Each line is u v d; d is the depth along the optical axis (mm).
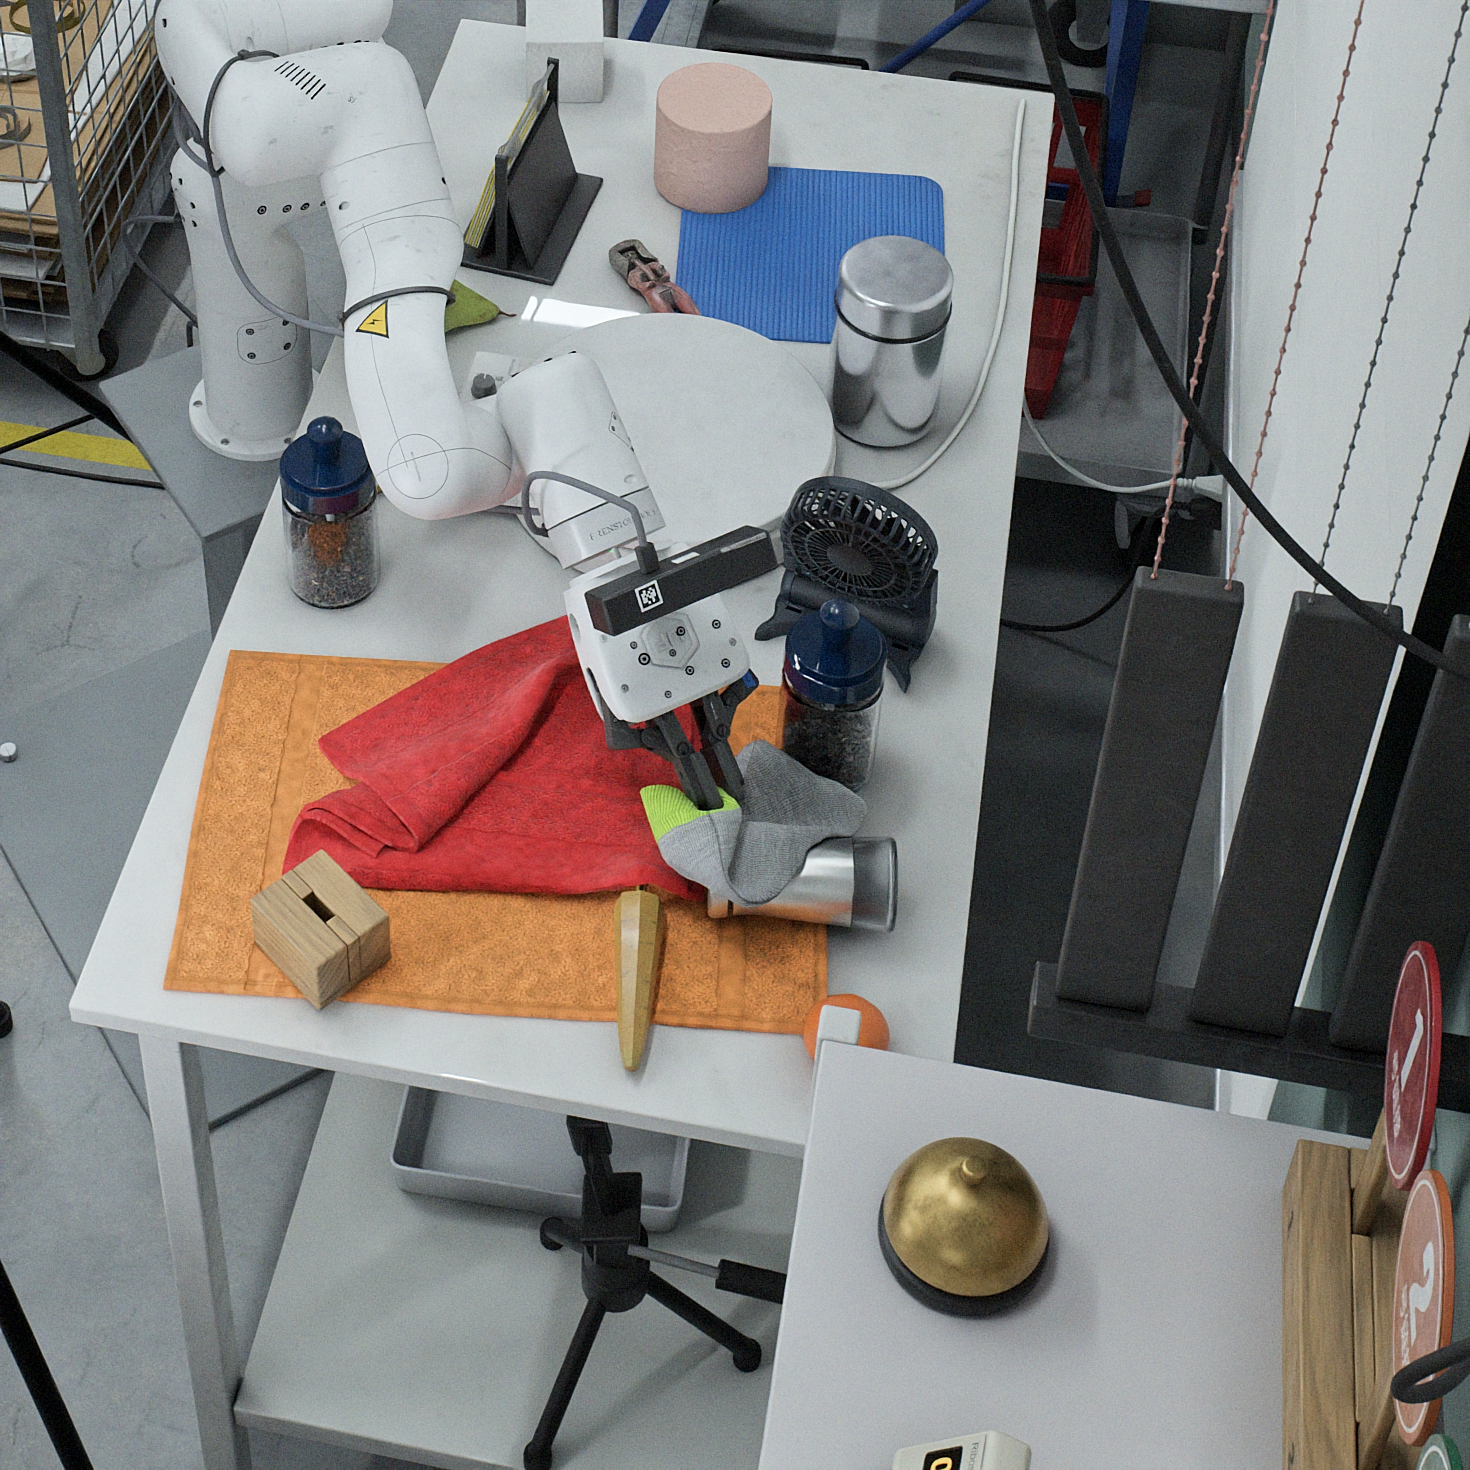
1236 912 1405
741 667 1823
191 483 2369
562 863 1836
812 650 1834
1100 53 3781
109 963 1791
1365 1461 1236
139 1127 2526
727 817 1781
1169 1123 1430
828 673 1819
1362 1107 1779
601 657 1800
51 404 3269
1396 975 1410
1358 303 1668
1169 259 3244
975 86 2536
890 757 1928
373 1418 2116
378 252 1873
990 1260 1331
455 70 2550
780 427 2108
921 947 1805
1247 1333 1341
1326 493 1698
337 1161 2286
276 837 1865
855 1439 1299
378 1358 2154
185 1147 1901
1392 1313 1220
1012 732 2893
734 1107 1713
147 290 3429
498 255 2313
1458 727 1292
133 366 3321
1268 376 2101
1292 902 1392
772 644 2008
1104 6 3727
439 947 1798
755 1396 2132
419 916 1817
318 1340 2165
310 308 2546
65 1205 2465
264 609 2031
